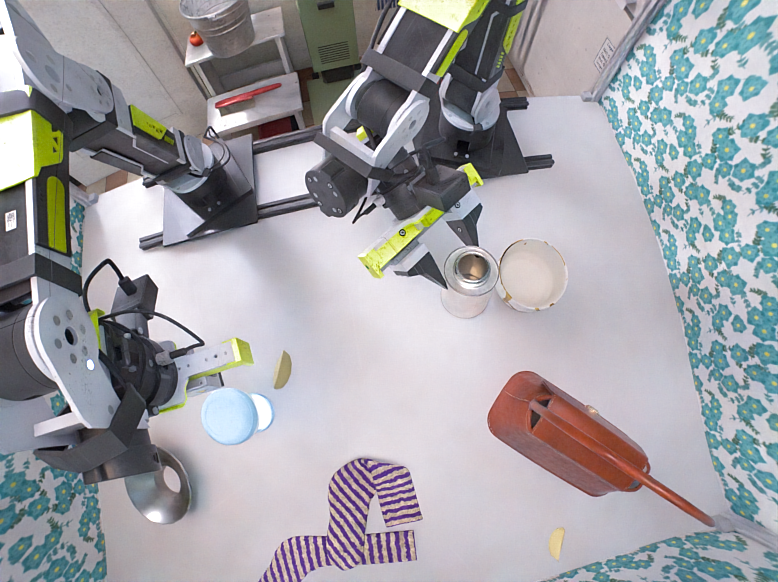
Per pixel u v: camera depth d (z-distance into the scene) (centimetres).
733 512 52.8
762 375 44.9
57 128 21.8
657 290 63.1
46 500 48.2
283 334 64.3
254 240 68.2
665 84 51.7
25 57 20.9
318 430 60.6
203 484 58.9
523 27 146.7
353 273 66.1
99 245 69.9
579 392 60.0
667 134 54.8
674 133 53.0
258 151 71.4
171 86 136.3
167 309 66.1
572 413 48.2
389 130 37.3
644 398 59.0
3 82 20.8
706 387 55.6
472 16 30.6
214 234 68.8
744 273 45.3
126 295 33.1
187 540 56.4
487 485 57.5
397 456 59.3
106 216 71.3
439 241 66.7
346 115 40.4
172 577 54.7
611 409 59.0
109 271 68.4
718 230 48.6
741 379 48.1
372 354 63.0
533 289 63.1
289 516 57.4
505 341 62.6
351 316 64.5
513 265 63.9
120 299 32.9
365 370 62.5
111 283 67.8
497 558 54.3
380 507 56.7
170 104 145.9
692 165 51.0
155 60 120.2
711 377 54.2
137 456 22.5
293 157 71.6
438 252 66.3
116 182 171.5
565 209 67.2
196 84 141.3
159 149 42.7
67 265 21.1
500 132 66.6
